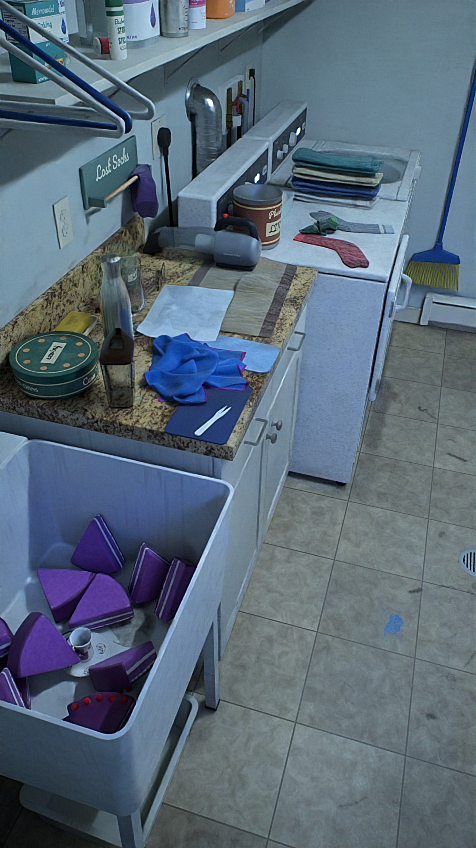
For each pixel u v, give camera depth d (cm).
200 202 202.0
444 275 342.2
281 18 293.8
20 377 143.1
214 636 160.0
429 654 199.6
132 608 139.9
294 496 252.3
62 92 104.3
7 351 150.0
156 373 150.2
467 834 160.6
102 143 177.4
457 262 329.4
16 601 146.3
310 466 253.8
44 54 82.0
